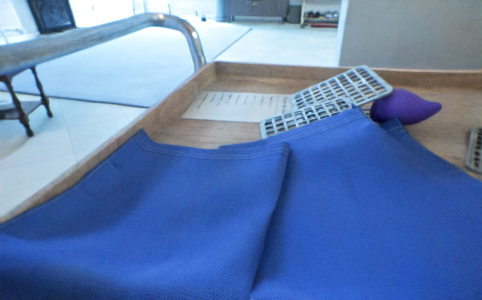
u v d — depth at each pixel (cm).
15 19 420.6
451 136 38.0
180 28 53.2
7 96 286.1
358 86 41.8
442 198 26.8
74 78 328.2
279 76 55.6
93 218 26.1
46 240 22.4
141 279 17.9
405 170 29.5
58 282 18.2
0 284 19.1
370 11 64.9
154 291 17.0
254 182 28.7
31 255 19.8
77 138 219.8
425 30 64.3
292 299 17.0
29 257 19.6
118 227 25.2
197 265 18.8
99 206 27.5
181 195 28.6
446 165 32.4
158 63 374.7
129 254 21.7
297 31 527.1
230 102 47.9
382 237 23.3
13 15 418.5
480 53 64.3
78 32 38.9
